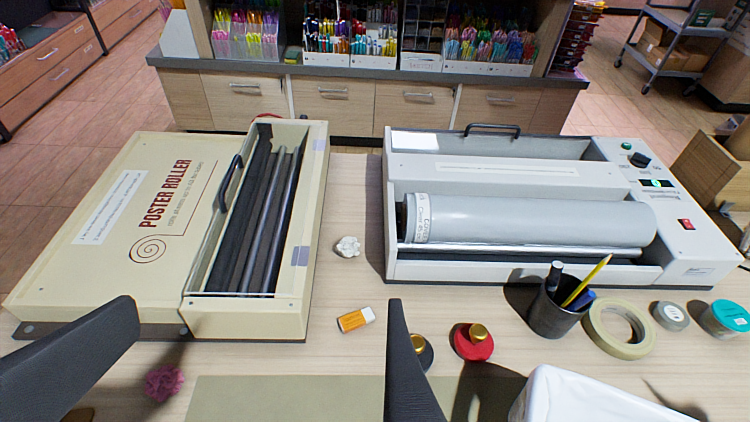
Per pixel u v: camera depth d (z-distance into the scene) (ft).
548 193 2.559
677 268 2.240
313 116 7.455
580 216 2.226
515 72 6.864
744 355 2.124
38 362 0.262
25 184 6.749
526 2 7.186
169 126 8.258
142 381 1.818
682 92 10.948
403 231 2.342
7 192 6.585
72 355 0.289
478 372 1.957
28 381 0.255
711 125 9.879
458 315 2.181
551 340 2.110
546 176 2.558
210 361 1.905
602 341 2.060
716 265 2.226
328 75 6.791
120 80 9.480
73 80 9.284
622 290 2.381
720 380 2.013
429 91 7.129
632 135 9.272
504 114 7.510
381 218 2.679
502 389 1.889
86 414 1.696
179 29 6.237
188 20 6.144
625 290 2.383
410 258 2.389
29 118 8.093
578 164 2.679
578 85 7.025
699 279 2.327
